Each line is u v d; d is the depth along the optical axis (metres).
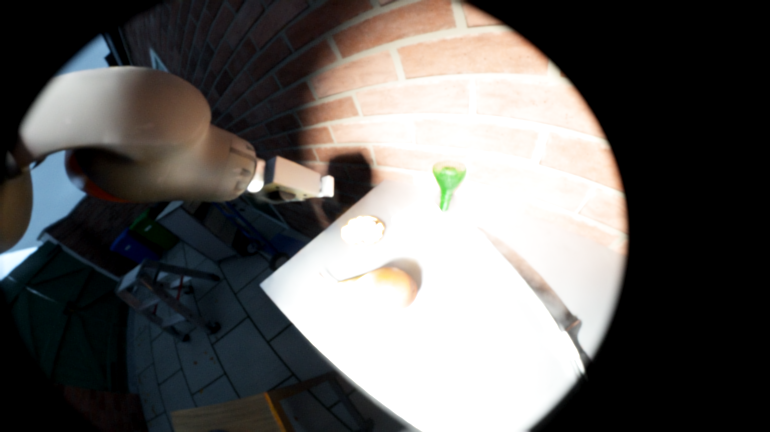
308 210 1.051
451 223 0.266
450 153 0.251
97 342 0.983
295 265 0.335
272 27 0.187
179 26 0.225
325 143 0.477
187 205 1.230
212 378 0.895
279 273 0.335
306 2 0.111
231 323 1.225
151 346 1.278
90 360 0.734
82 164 0.066
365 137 0.364
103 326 1.220
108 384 0.684
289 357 0.902
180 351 1.146
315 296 0.272
